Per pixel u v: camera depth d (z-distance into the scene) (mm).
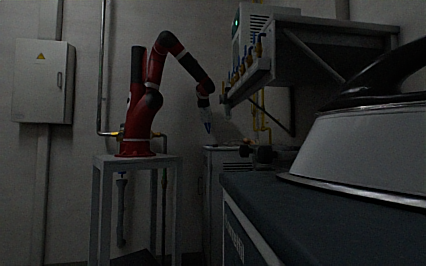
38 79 1408
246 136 1723
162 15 1679
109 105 1570
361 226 125
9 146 1449
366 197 175
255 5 981
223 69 1730
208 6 1746
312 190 215
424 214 146
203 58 1709
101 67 1488
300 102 1101
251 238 189
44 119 1398
